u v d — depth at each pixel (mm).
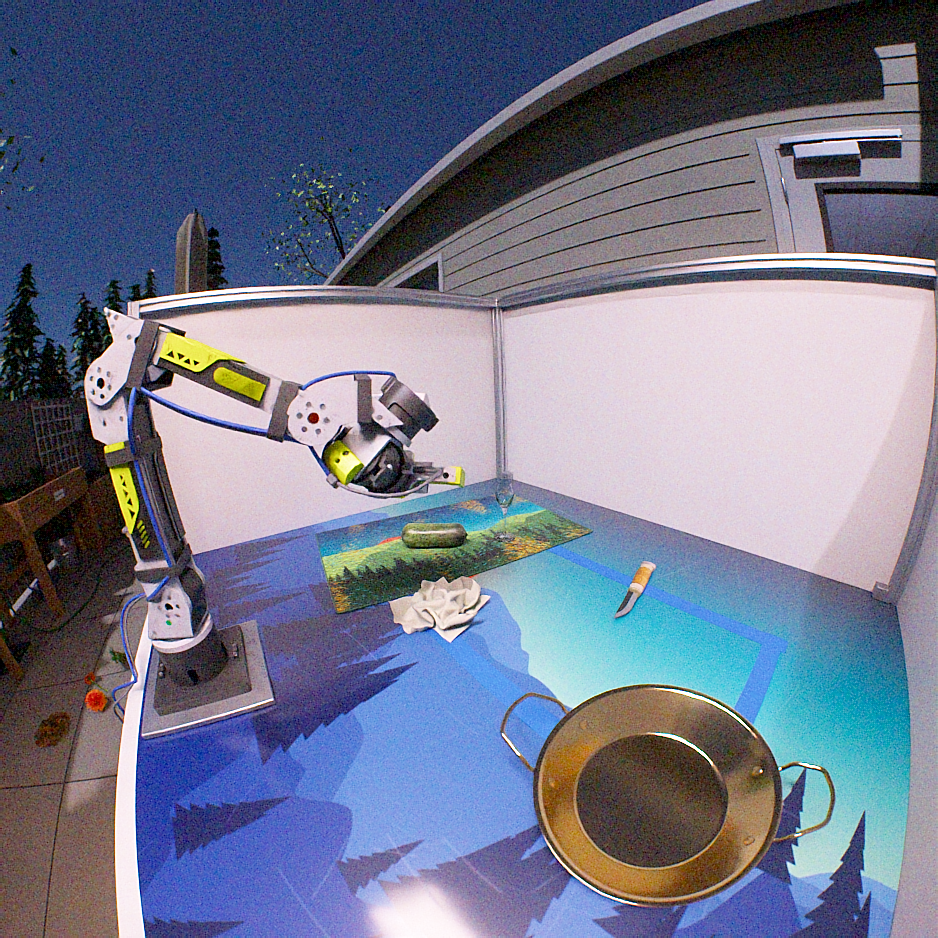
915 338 260
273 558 718
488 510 966
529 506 980
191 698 299
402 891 153
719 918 84
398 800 242
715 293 573
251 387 290
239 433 745
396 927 121
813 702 250
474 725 334
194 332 624
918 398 281
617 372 828
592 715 303
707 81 714
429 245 2780
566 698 362
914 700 155
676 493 760
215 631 367
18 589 1123
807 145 542
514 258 2038
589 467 967
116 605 1408
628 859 164
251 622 482
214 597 554
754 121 676
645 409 788
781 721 247
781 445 535
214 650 350
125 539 2297
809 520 502
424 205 2702
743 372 572
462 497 1085
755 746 209
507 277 2133
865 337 346
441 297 962
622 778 246
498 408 1189
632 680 373
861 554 408
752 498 605
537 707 354
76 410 2450
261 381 293
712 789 205
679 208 1136
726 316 570
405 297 897
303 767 266
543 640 469
